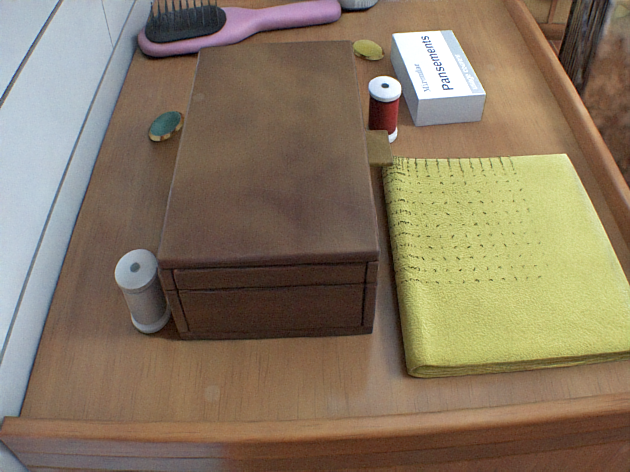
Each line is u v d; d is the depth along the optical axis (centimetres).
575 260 35.8
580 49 78.5
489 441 29.3
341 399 31.5
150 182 43.4
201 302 31.5
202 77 39.8
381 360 33.0
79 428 28.3
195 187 32.5
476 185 40.7
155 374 32.7
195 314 32.3
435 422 28.3
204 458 29.6
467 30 57.4
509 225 38.1
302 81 39.1
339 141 34.8
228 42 55.2
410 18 59.0
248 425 28.5
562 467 33.0
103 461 30.0
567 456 31.8
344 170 33.1
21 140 32.9
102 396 31.7
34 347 33.8
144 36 54.8
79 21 42.0
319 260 29.4
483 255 36.5
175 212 31.3
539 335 32.2
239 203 31.6
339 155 34.0
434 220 38.6
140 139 46.9
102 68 47.5
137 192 42.7
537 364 31.8
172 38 53.9
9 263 31.1
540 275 35.2
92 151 45.1
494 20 58.9
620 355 31.9
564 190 40.0
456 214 38.9
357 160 33.6
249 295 31.2
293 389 32.0
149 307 33.1
